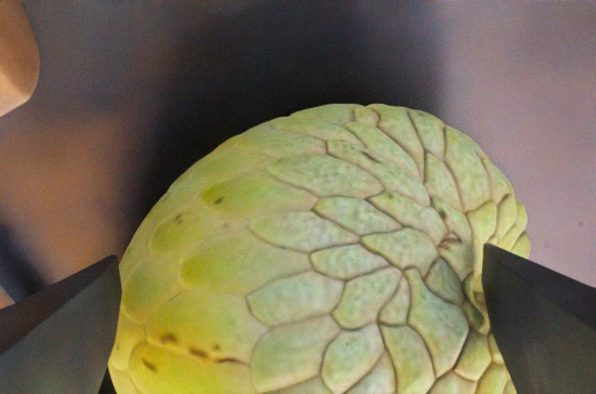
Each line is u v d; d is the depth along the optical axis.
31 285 0.299
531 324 0.203
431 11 0.285
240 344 0.220
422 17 0.286
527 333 0.206
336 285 0.218
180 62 0.279
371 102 0.294
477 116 0.301
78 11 0.269
